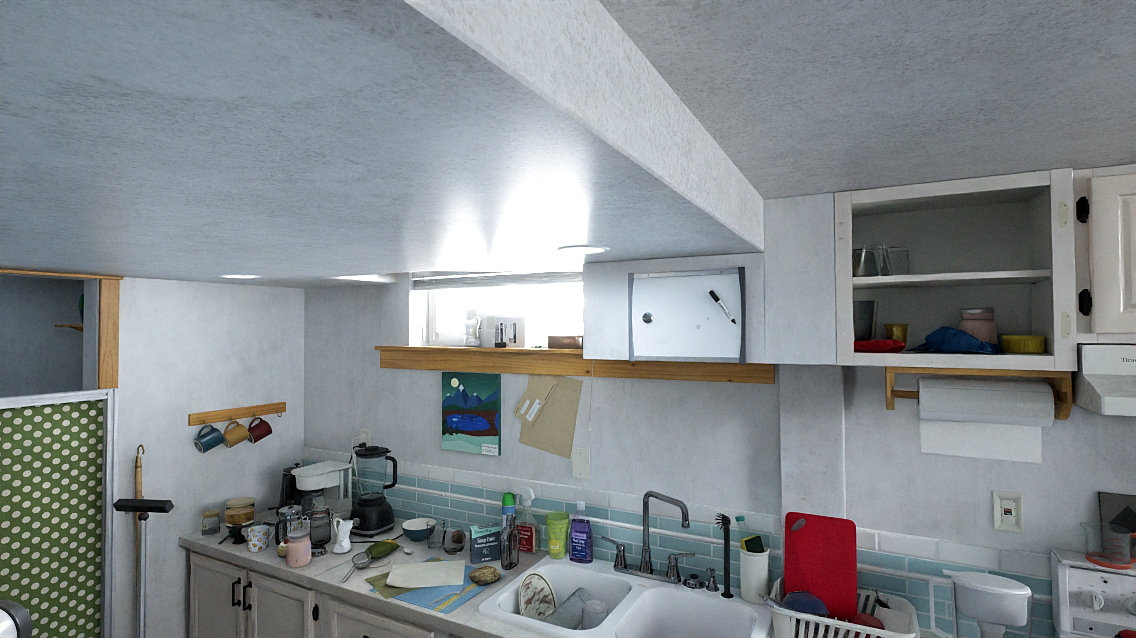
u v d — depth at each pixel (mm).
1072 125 1057
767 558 1863
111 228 1222
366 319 2889
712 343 1717
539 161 743
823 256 1583
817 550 1797
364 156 717
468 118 589
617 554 2107
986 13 675
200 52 445
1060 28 710
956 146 1178
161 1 375
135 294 2398
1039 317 1545
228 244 1463
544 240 1423
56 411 1719
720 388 2037
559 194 929
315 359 3067
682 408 2102
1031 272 1382
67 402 1720
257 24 404
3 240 1378
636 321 1834
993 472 1659
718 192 1157
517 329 2474
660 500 2127
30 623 893
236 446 2771
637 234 1338
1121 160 1285
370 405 2865
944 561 1705
